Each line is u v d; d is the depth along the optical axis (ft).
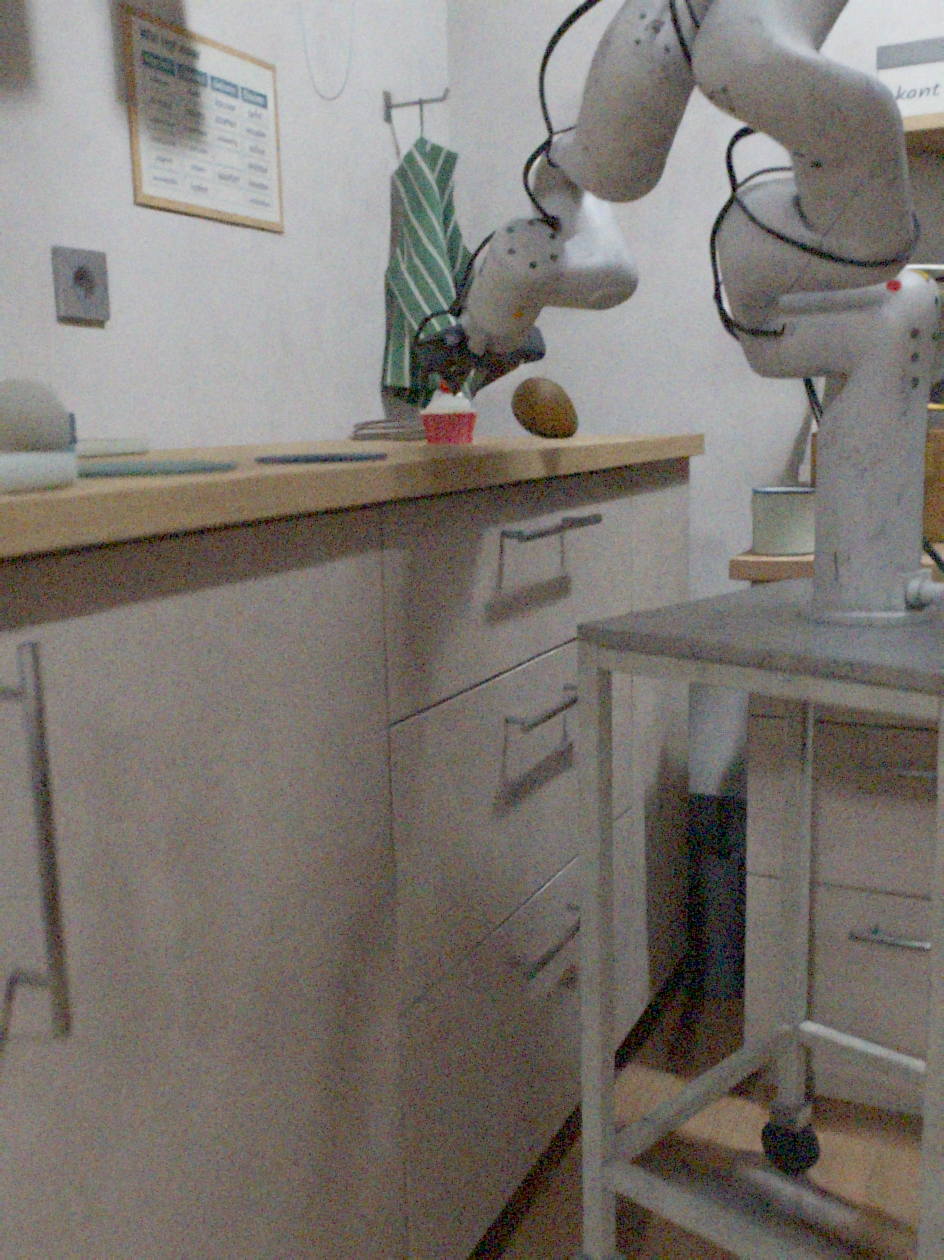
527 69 7.288
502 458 3.825
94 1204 2.442
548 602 4.397
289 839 2.994
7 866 2.193
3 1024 2.204
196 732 2.651
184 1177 2.696
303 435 6.319
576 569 4.627
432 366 4.335
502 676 4.075
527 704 4.275
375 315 6.894
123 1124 2.507
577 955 4.861
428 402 7.209
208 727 2.687
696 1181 4.992
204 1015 2.729
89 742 2.361
